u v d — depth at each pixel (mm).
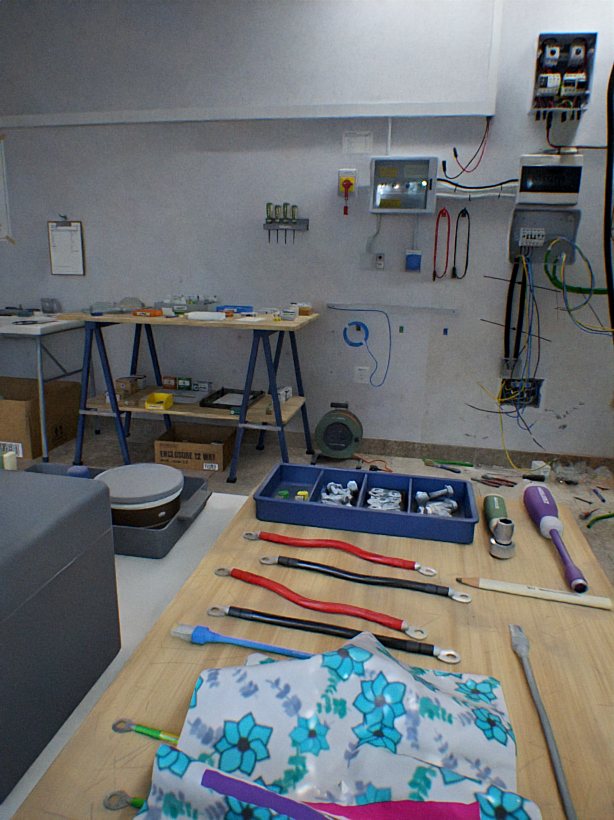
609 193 2626
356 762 363
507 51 2671
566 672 465
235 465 2807
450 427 3175
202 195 3133
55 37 3077
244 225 3127
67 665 469
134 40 2999
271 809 315
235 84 2954
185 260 3243
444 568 622
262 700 385
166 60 2992
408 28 2730
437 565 628
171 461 2995
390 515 678
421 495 736
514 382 3066
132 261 3309
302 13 2807
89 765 368
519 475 3028
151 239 3253
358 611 529
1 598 385
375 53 2787
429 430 3203
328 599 560
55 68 3120
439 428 3189
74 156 3223
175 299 3233
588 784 362
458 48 2709
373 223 2990
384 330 3116
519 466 3139
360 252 3040
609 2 2538
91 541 494
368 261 2991
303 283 3141
